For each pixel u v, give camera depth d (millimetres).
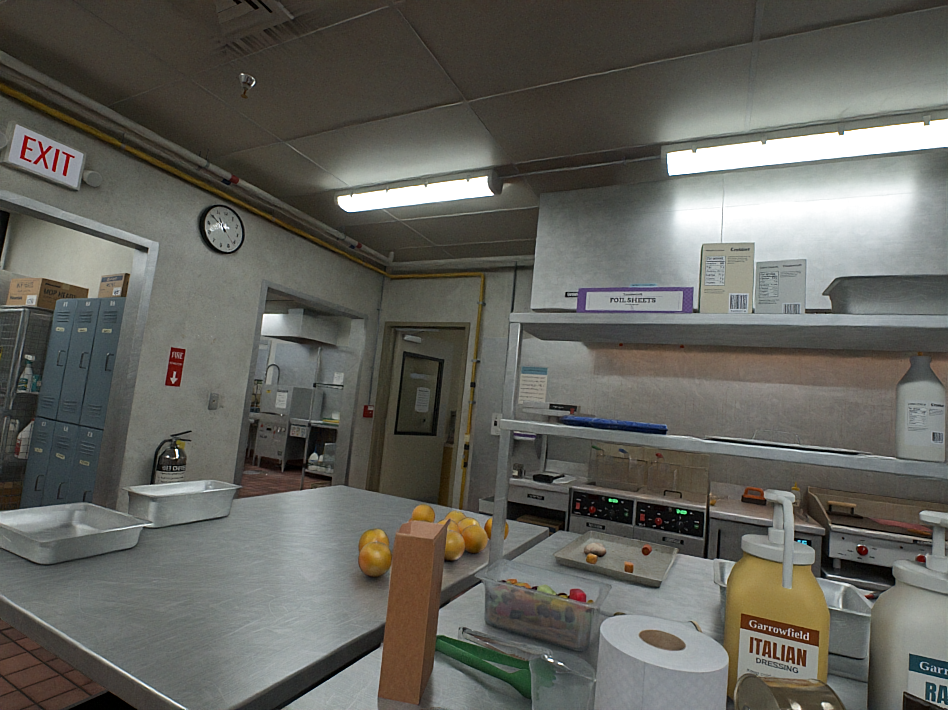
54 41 2167
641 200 2924
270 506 1877
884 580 2551
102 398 3051
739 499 3438
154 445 3079
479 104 2355
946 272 2241
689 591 1368
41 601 914
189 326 3255
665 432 1286
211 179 3346
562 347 4299
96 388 3097
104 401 3037
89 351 3194
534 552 1615
